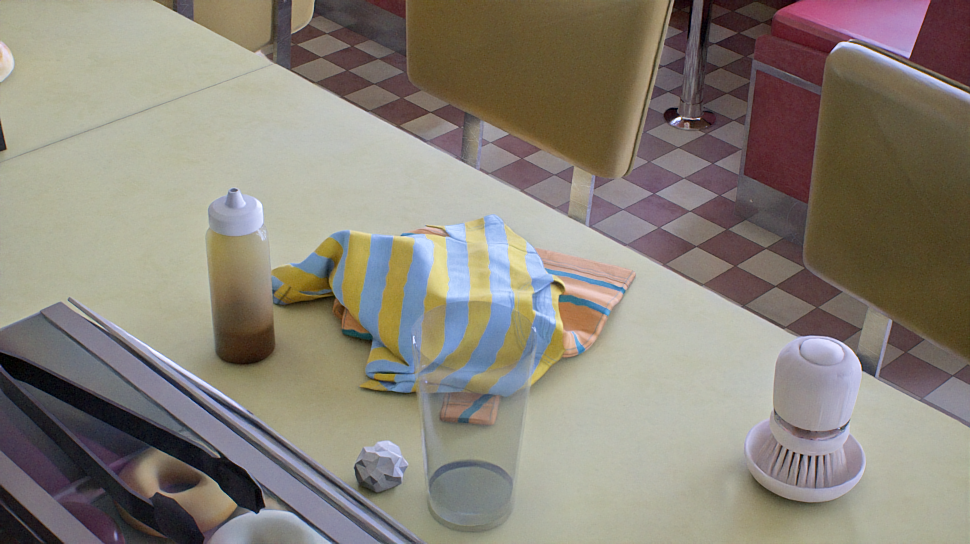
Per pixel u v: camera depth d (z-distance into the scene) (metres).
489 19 2.071
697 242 3.288
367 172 1.584
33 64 1.771
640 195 3.445
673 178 3.511
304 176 1.574
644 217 3.368
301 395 1.277
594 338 1.341
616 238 3.294
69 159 1.592
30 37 1.830
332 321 1.365
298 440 1.230
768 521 1.163
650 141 3.653
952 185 1.650
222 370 1.303
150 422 0.942
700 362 1.327
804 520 1.165
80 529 0.891
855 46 1.744
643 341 1.351
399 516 1.159
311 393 1.280
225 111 1.687
